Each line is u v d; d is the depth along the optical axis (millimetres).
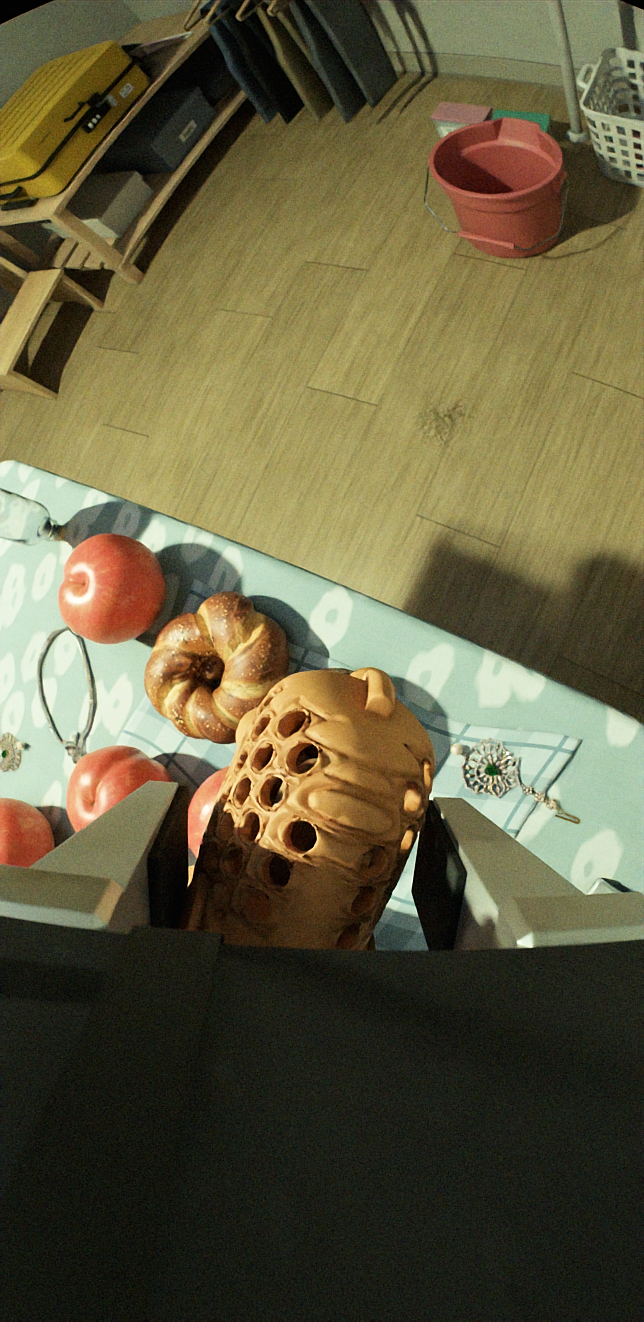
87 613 452
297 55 1121
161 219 1660
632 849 389
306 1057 50
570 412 1244
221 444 1523
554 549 1254
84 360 1711
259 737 124
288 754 116
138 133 1405
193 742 498
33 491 575
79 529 549
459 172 1187
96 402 1678
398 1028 55
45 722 554
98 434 1665
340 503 1411
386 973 63
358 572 1392
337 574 1408
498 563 1292
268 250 1513
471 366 1319
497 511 1295
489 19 1037
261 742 123
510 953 67
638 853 388
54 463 1719
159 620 514
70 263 1630
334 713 119
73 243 1638
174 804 125
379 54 1167
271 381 1485
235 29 1011
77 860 94
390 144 1403
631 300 1192
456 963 65
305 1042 52
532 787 411
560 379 1251
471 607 1308
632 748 393
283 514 1457
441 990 61
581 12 876
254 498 1484
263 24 972
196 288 1585
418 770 120
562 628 1245
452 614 1321
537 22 983
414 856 438
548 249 1256
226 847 119
